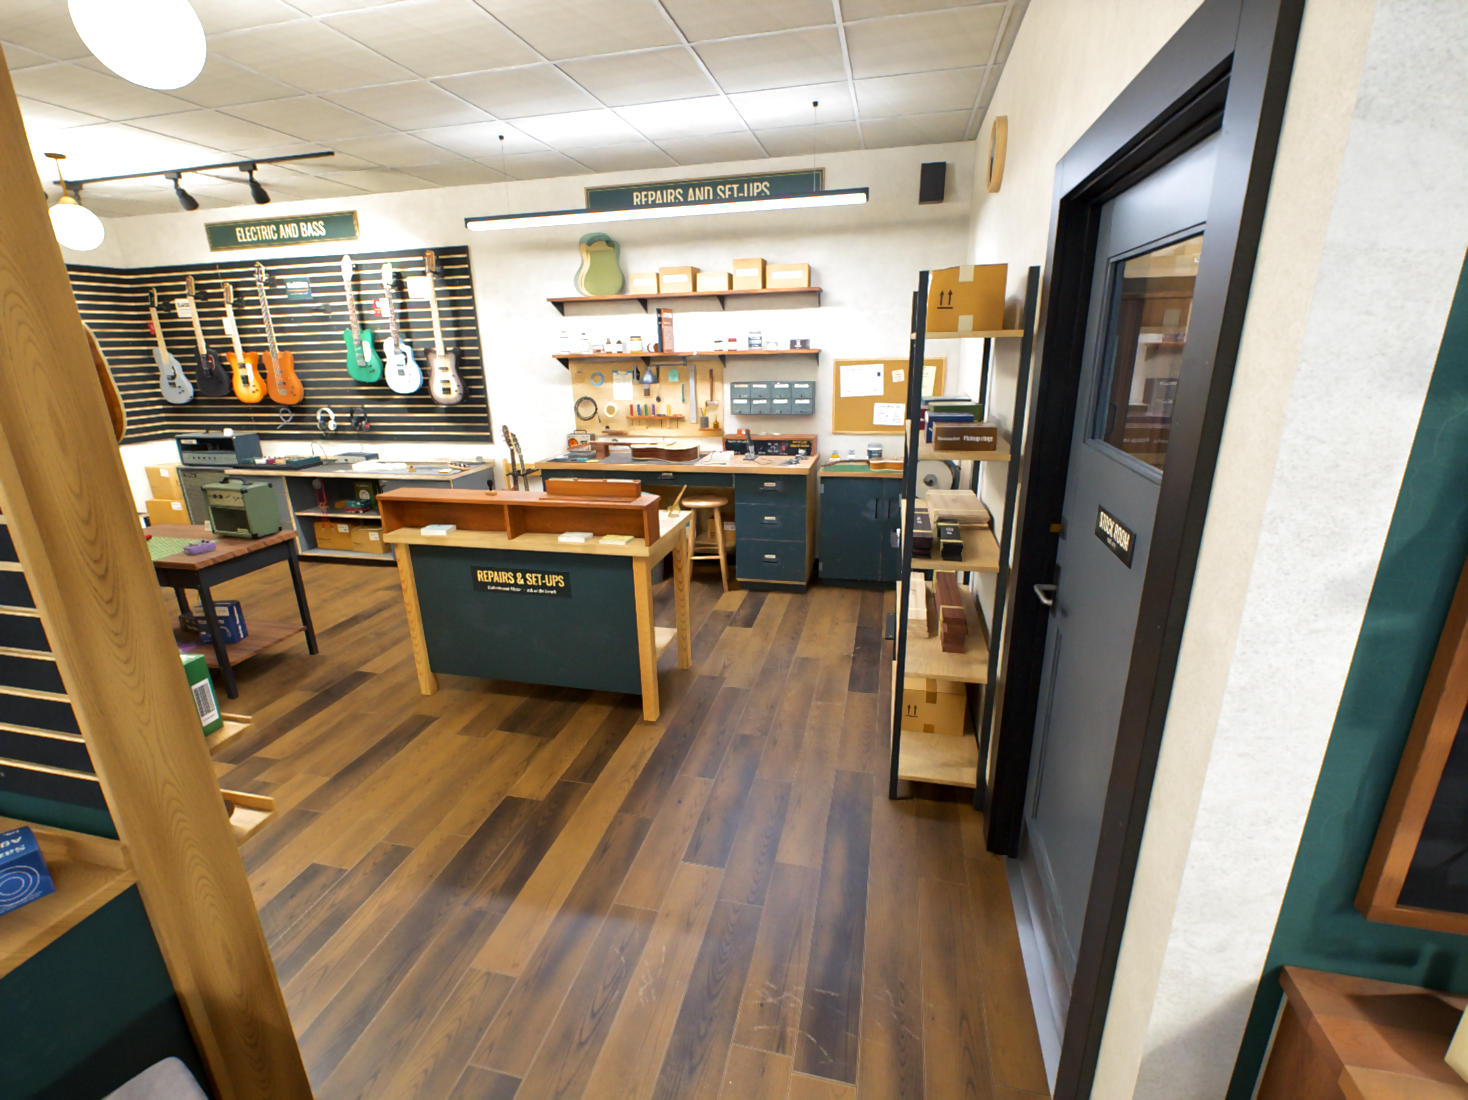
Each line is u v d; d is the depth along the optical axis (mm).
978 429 2195
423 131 3739
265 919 2117
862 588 4807
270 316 5728
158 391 6241
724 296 4792
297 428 5990
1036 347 1912
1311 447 719
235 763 2929
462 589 3252
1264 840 859
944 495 3011
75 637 1068
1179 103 1008
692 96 3314
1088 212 1698
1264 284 772
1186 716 915
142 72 1604
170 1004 1263
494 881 2249
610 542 2952
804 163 4418
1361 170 642
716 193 4588
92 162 4151
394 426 5744
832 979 1875
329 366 5720
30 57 2678
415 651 3404
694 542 4962
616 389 5173
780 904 2130
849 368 4723
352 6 2357
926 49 2832
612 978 1894
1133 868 1062
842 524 4644
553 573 3101
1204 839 878
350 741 3075
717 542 5016
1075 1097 1225
